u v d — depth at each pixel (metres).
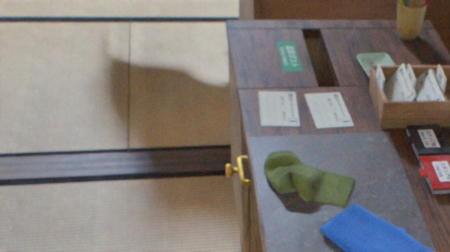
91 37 3.145
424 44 1.857
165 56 3.106
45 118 2.711
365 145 1.522
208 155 2.659
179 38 3.222
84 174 2.509
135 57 3.073
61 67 2.958
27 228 2.305
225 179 2.583
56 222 2.338
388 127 1.573
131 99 2.858
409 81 1.586
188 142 2.708
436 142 1.532
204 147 2.697
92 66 2.989
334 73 1.721
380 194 1.415
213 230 2.395
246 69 1.678
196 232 2.379
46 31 3.137
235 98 1.731
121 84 2.922
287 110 1.579
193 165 2.610
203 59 3.124
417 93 1.634
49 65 2.958
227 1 3.514
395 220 1.366
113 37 3.165
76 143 2.629
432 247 1.326
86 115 2.752
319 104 1.609
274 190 1.387
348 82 1.689
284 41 1.787
